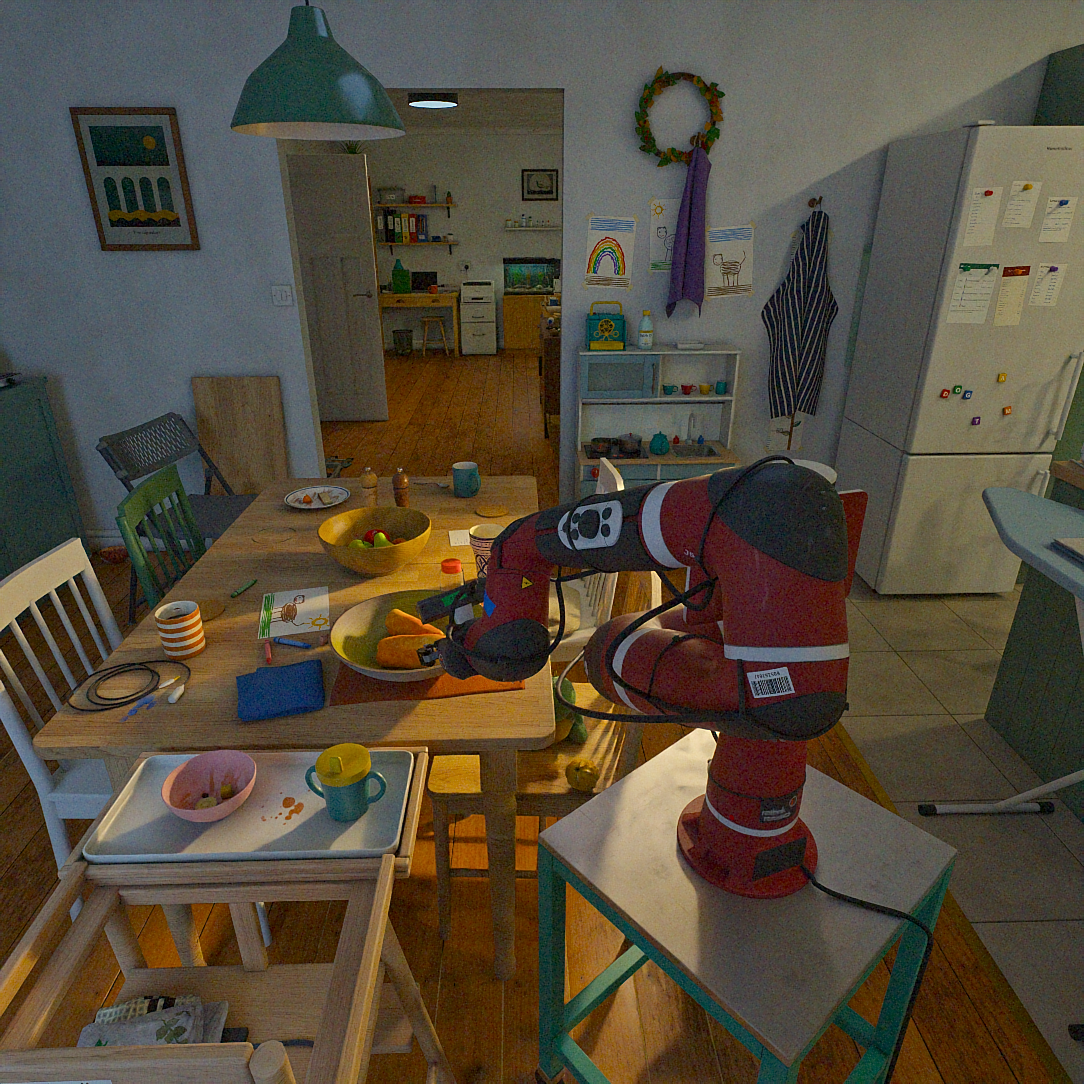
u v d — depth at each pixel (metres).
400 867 0.988
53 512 3.291
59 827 1.585
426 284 9.020
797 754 1.016
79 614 3.165
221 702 1.343
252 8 2.853
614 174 3.123
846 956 0.958
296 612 1.648
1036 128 2.490
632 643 0.880
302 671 1.381
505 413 6.403
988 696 2.600
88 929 0.931
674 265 3.155
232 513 3.017
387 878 0.957
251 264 3.230
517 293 8.933
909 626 3.047
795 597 0.594
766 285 3.324
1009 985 1.620
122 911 1.005
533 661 0.900
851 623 3.071
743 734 0.656
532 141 8.624
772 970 0.941
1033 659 2.239
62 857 1.616
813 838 1.128
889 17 2.921
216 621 1.614
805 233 3.170
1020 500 1.920
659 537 0.710
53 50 2.891
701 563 0.681
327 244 5.597
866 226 3.234
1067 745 2.104
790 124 3.064
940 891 1.126
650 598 1.540
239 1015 1.000
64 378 3.409
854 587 3.370
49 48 2.888
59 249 3.185
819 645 0.593
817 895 1.045
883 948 0.982
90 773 1.598
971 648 2.890
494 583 0.933
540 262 8.794
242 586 1.748
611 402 3.499
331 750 1.082
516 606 0.918
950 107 3.055
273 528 2.099
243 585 1.773
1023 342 2.782
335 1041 0.803
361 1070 0.935
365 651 1.458
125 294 3.266
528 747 1.255
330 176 5.421
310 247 5.602
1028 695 2.264
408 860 0.995
